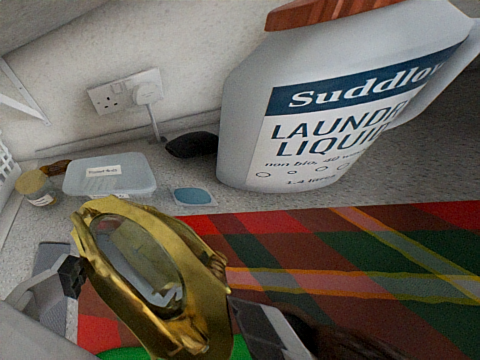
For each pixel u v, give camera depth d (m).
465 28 0.094
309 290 0.139
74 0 0.192
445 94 0.243
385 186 0.179
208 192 0.244
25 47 0.321
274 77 0.127
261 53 0.136
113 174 0.289
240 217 0.201
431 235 0.141
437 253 0.132
